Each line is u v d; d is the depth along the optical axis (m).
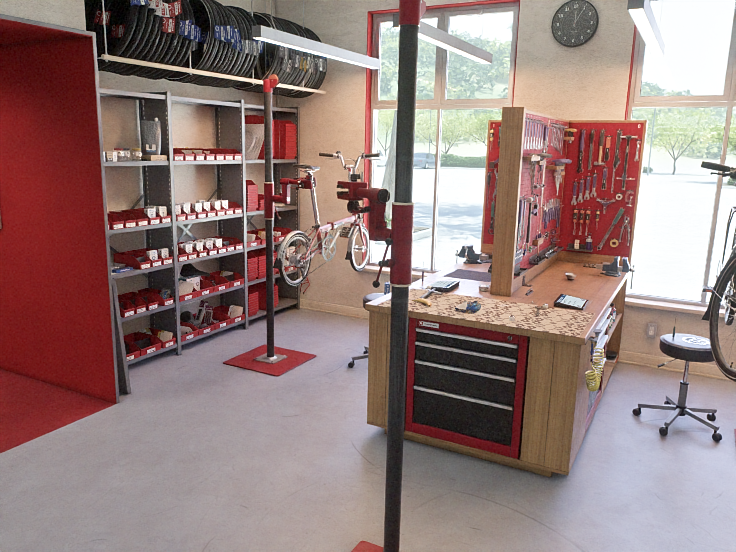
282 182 4.900
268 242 5.066
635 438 4.007
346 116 6.341
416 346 3.713
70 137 4.096
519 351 3.404
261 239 6.217
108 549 2.804
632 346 5.402
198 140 5.762
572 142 5.194
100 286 4.211
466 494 3.315
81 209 4.168
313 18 6.327
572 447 3.410
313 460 3.635
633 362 5.403
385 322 3.774
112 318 4.234
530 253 4.518
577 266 5.177
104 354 4.316
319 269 6.825
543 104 5.406
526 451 3.484
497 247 4.039
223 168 5.959
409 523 3.048
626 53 5.032
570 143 5.203
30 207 4.425
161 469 3.497
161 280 5.328
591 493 3.352
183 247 5.367
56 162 4.206
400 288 2.214
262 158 6.134
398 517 2.413
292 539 2.904
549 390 3.359
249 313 6.173
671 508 3.228
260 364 5.160
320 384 4.790
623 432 4.089
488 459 3.670
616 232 5.152
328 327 6.291
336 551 2.826
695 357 3.960
